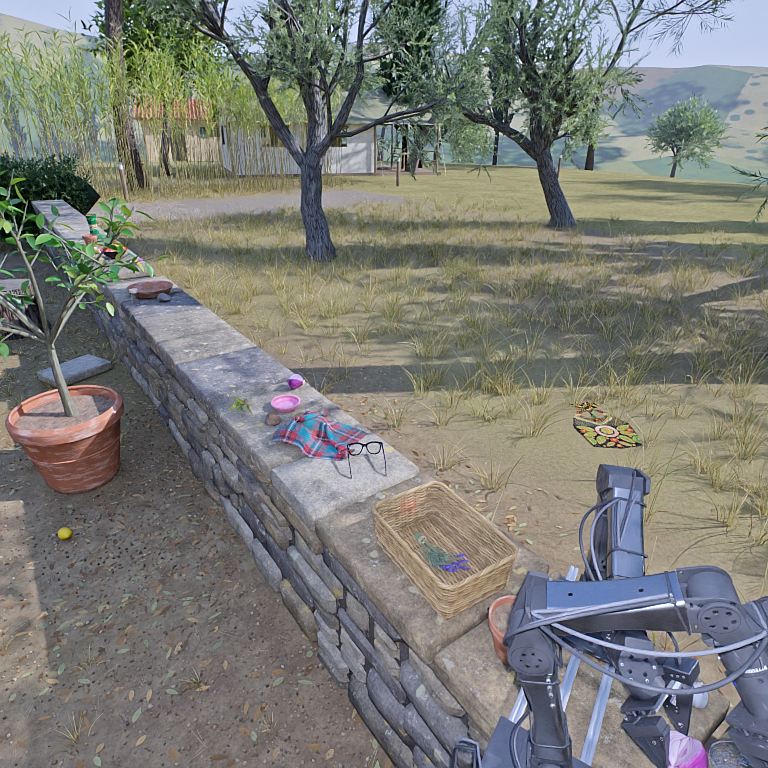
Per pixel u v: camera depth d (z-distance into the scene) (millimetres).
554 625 669
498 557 1386
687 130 37762
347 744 1695
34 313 4978
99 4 18852
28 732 1721
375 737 1686
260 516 2162
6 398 3824
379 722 1630
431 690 1276
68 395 2771
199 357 2740
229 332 3061
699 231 10498
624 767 984
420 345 4584
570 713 1075
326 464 1865
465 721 1250
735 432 3426
